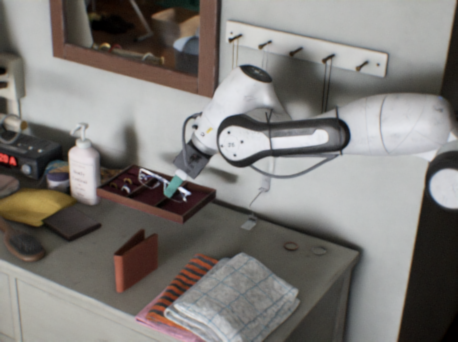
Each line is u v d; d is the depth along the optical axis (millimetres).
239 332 1469
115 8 1915
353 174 1758
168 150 2018
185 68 1873
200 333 1471
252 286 1568
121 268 1597
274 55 1747
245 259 1624
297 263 1740
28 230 1752
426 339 2213
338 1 1619
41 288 1695
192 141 1614
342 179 1778
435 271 2054
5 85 2172
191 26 1818
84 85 2085
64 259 1722
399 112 1343
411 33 1564
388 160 1698
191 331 1483
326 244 1814
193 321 1478
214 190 1836
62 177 1965
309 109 1753
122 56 1961
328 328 1817
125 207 1932
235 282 1563
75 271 1683
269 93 1516
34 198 1911
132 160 2098
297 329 1555
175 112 1958
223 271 1584
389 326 1865
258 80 1503
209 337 1468
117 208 1927
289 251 1782
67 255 1736
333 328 1853
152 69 1914
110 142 2115
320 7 1645
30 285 1714
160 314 1514
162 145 2022
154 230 1842
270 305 1554
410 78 1601
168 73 1892
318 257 1764
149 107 1996
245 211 1961
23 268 1686
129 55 1948
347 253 1783
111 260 1725
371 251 1811
